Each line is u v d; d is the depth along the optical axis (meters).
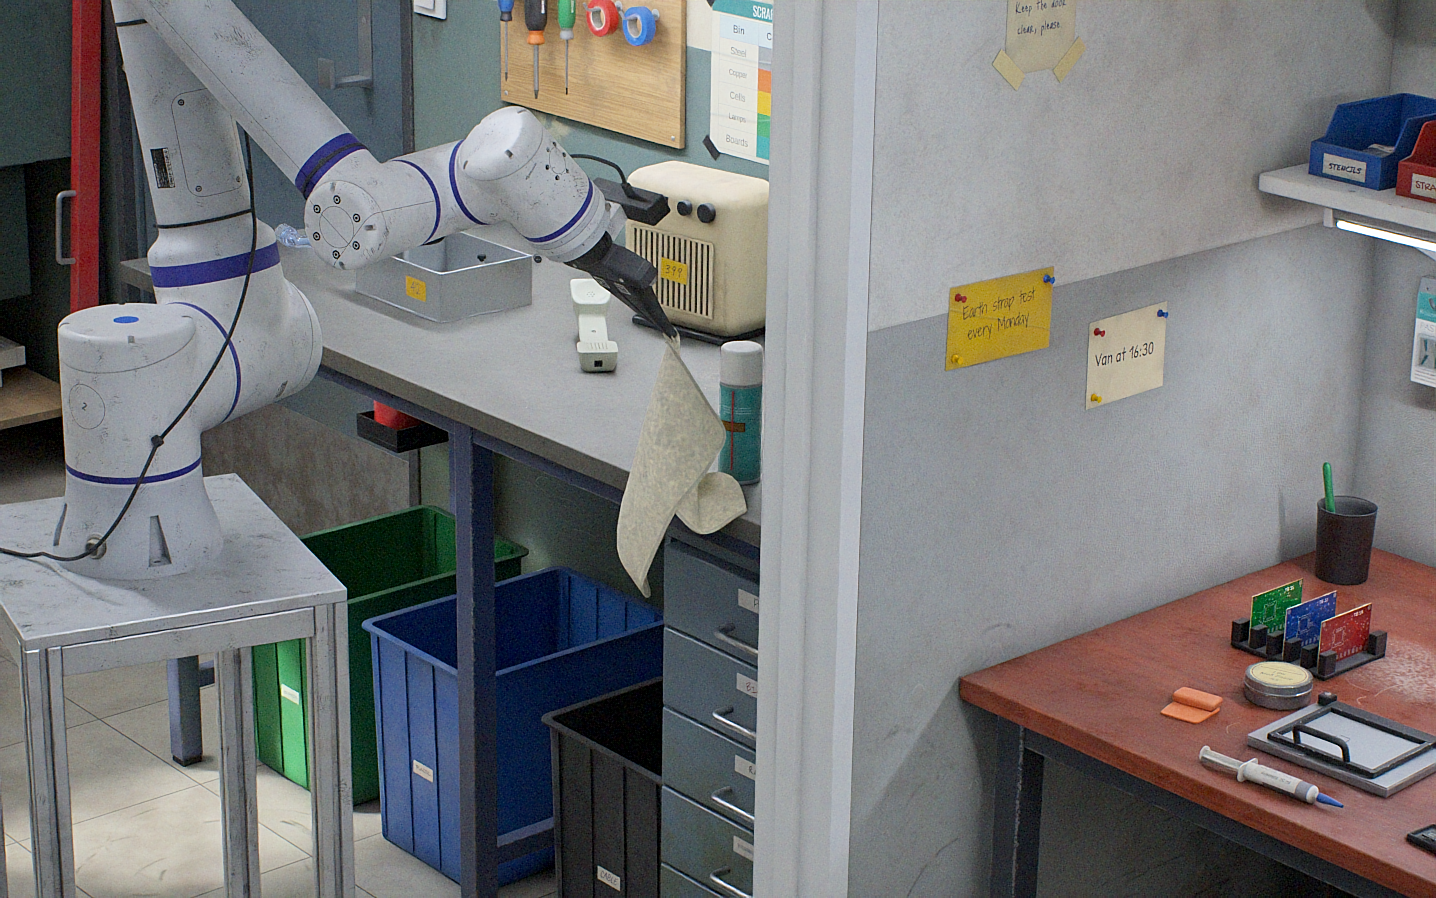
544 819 4.317
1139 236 3.131
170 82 3.355
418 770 4.318
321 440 5.454
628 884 3.953
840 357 2.879
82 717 4.867
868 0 2.767
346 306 4.217
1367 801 2.832
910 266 2.902
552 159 3.147
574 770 3.993
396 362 3.954
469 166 3.138
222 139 3.392
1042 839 3.295
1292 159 3.279
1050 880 3.325
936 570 3.049
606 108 4.501
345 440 5.387
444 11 4.796
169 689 4.662
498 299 4.197
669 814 3.726
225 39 3.143
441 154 3.197
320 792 3.350
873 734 3.050
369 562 4.782
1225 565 3.395
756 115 4.245
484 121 3.172
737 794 3.605
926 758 3.119
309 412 5.470
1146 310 3.171
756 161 4.266
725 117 4.301
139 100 3.378
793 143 2.850
